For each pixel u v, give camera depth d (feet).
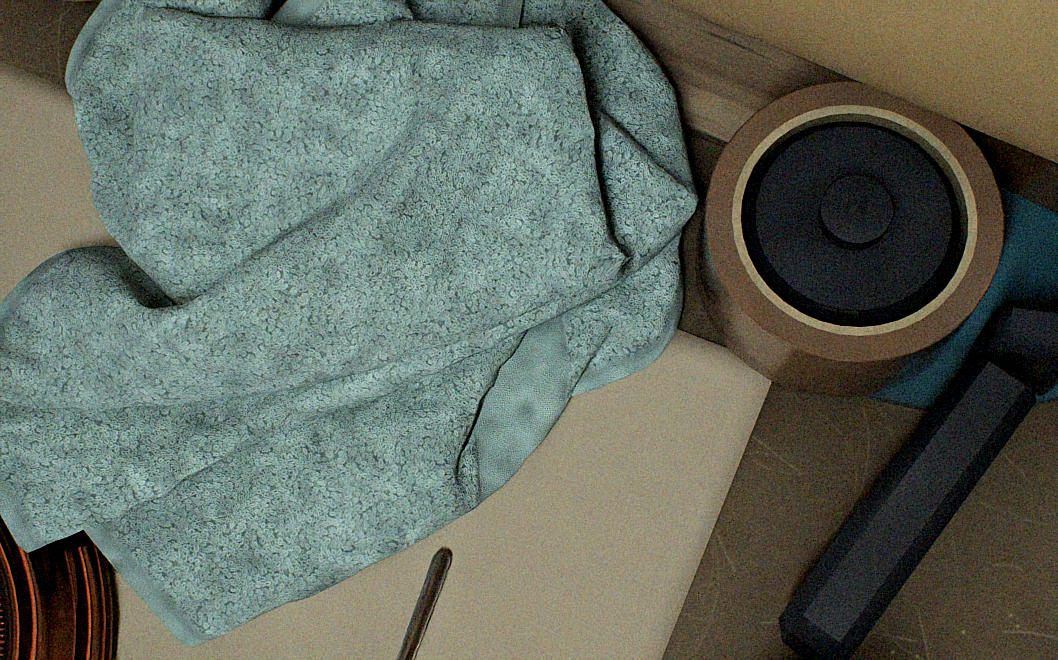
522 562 2.563
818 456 2.600
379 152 2.510
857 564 2.410
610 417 2.610
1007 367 2.481
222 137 2.540
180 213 2.548
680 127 2.636
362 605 2.548
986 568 2.566
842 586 2.403
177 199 2.549
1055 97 1.383
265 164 2.539
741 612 2.550
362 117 2.517
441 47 2.508
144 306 2.455
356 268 2.438
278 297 2.425
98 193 2.628
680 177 2.585
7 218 2.673
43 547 2.547
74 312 2.514
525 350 2.599
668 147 2.601
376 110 2.515
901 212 2.510
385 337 2.468
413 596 2.551
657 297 2.601
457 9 2.675
